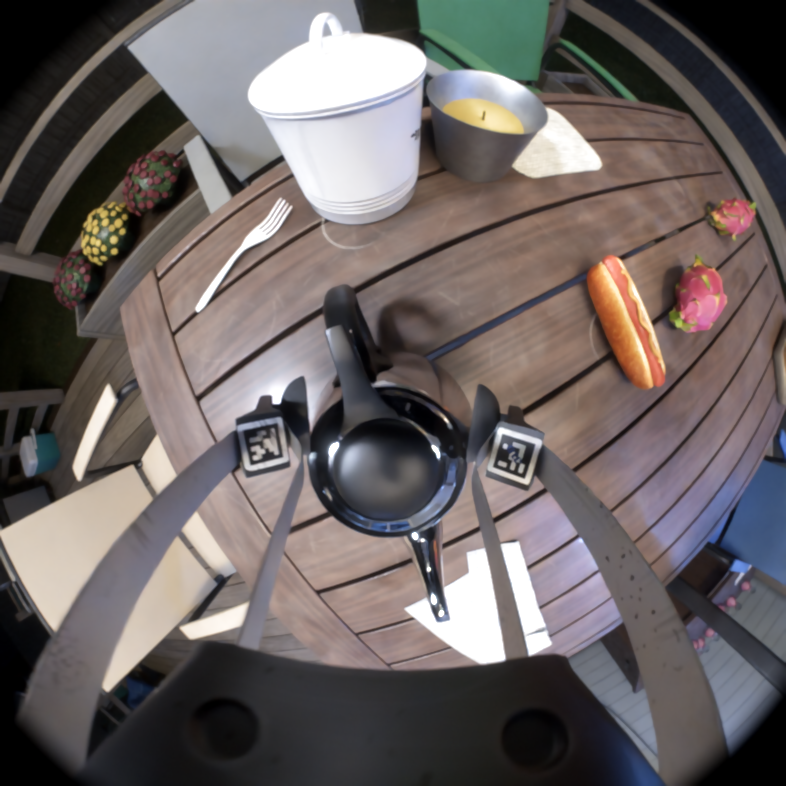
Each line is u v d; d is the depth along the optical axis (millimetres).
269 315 255
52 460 1104
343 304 139
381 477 121
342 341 116
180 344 263
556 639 274
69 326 1082
